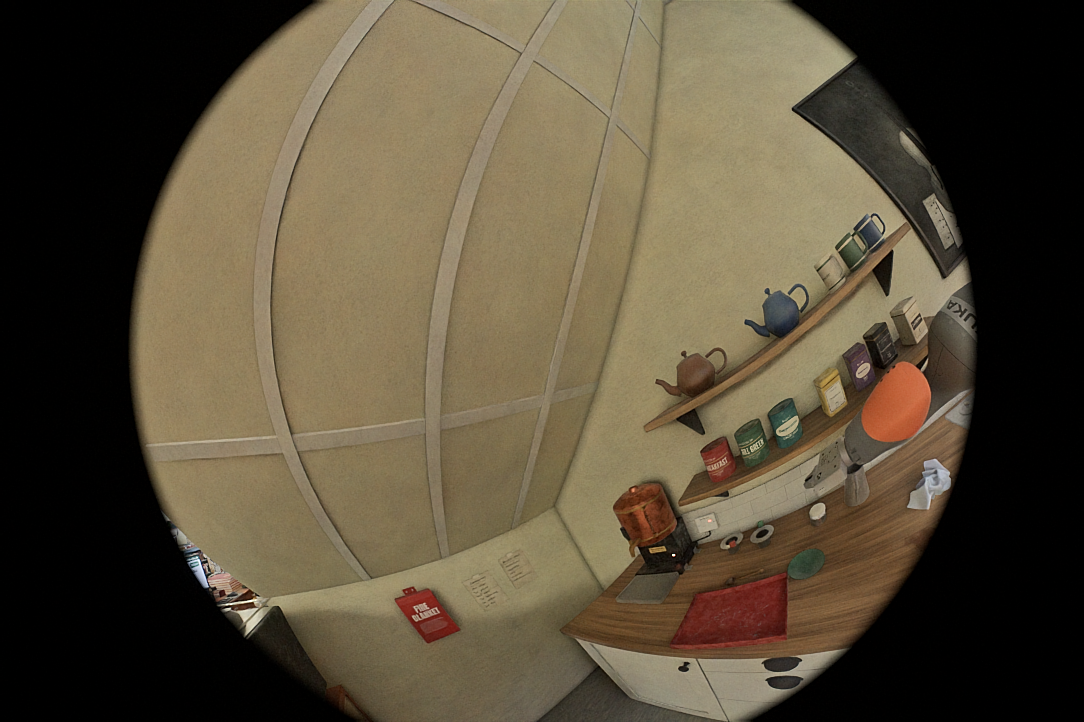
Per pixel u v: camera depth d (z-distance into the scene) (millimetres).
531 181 549
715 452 628
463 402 647
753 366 527
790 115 342
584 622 522
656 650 266
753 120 473
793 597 175
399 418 521
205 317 119
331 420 387
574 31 331
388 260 400
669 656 234
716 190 692
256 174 120
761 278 640
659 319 918
